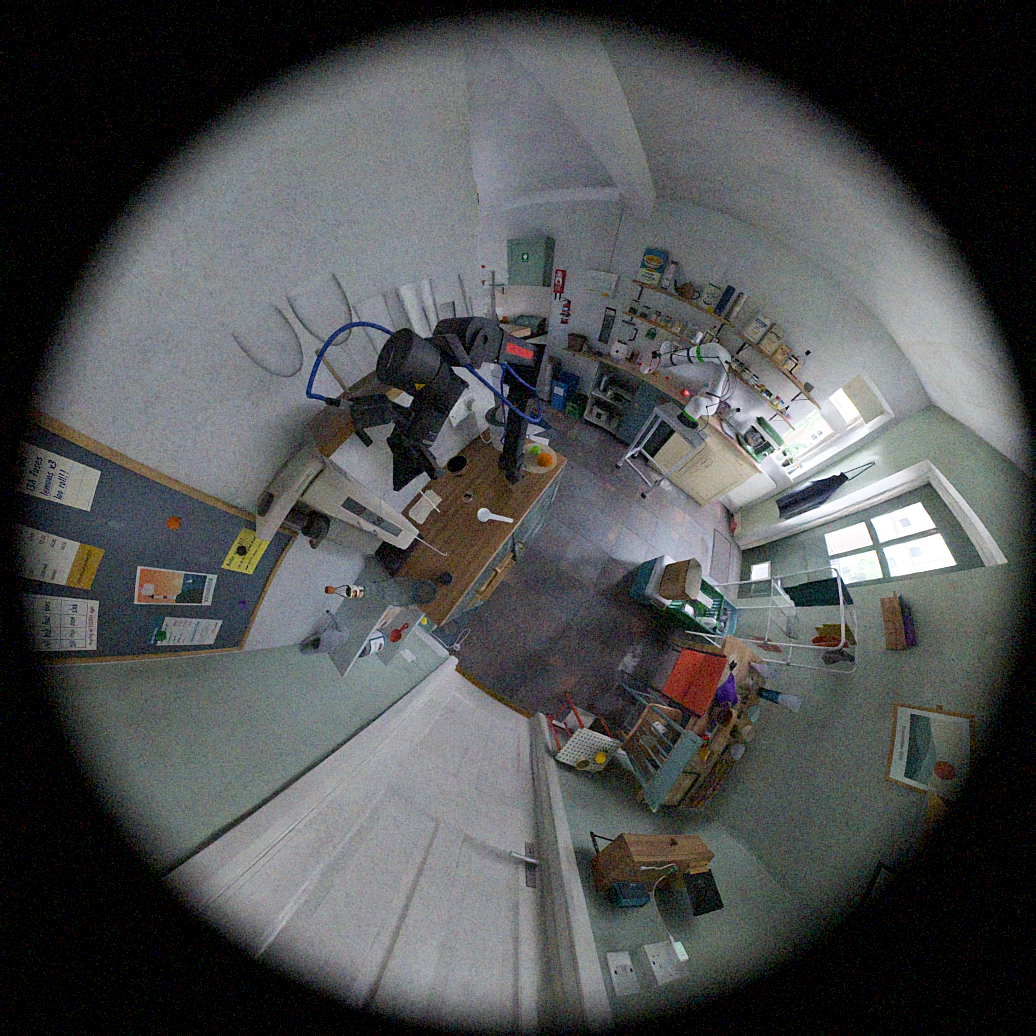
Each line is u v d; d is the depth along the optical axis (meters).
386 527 0.449
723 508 1.752
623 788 0.387
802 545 0.693
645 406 1.410
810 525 0.631
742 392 0.818
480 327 0.146
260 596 0.183
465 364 0.155
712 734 0.340
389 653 0.645
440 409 0.200
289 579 0.272
